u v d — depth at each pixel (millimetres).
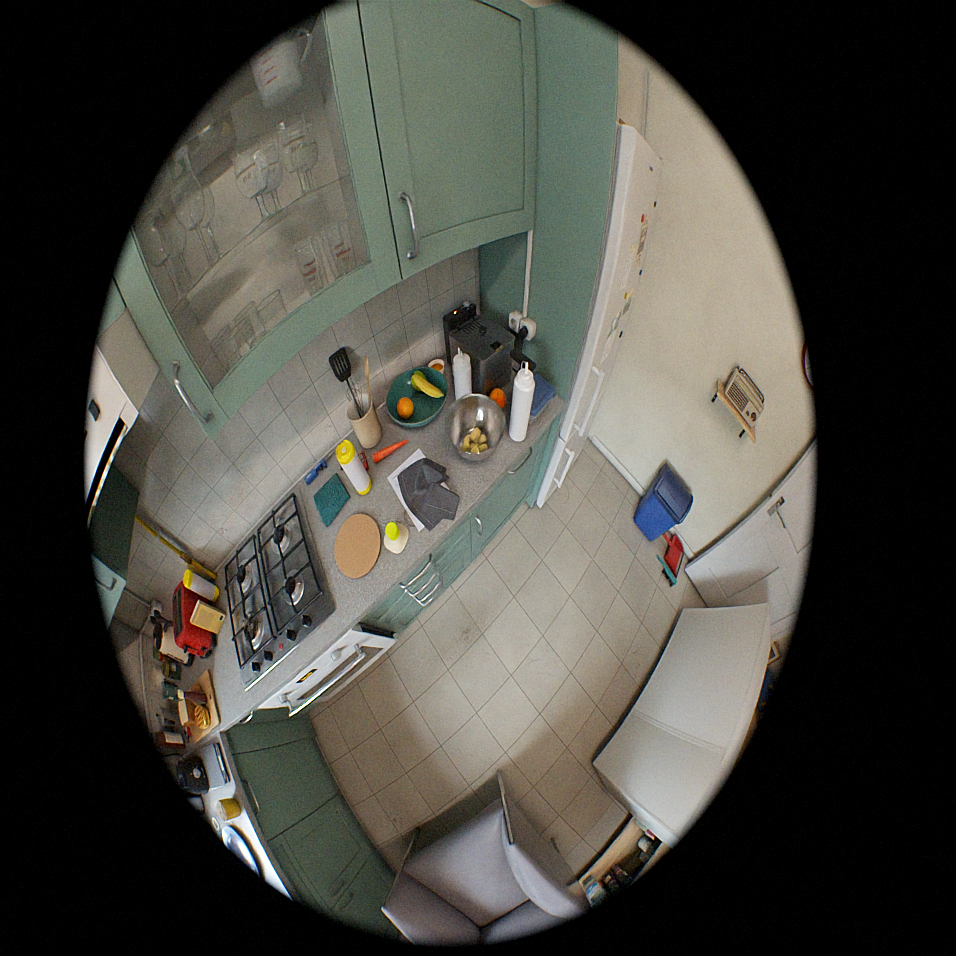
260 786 456
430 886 404
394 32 156
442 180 459
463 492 891
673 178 506
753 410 554
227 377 361
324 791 771
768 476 550
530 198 634
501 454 949
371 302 838
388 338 979
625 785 557
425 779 1002
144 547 419
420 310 1010
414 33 172
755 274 331
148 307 151
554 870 330
